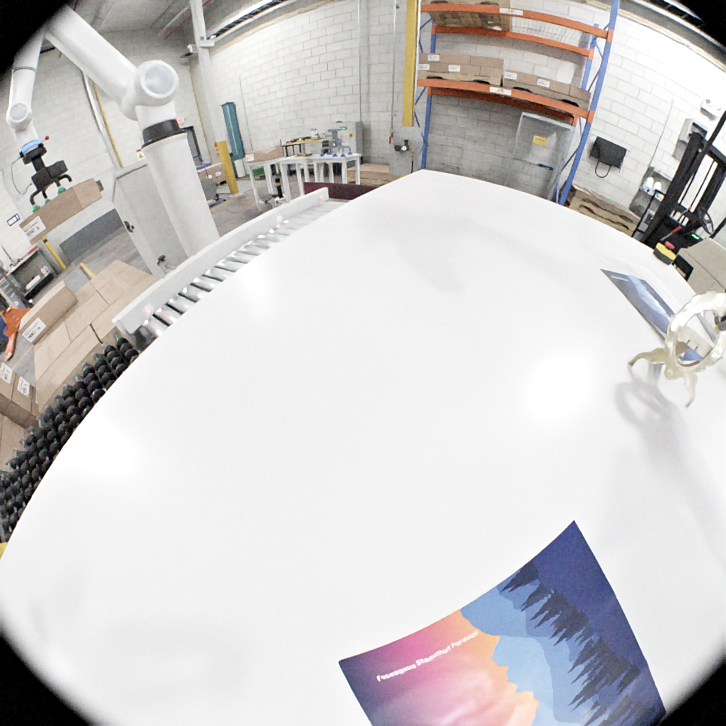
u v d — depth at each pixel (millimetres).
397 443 194
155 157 893
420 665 85
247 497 161
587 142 2365
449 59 1905
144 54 2010
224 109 4109
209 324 285
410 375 236
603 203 2346
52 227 581
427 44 2245
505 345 262
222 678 65
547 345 262
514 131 2897
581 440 184
